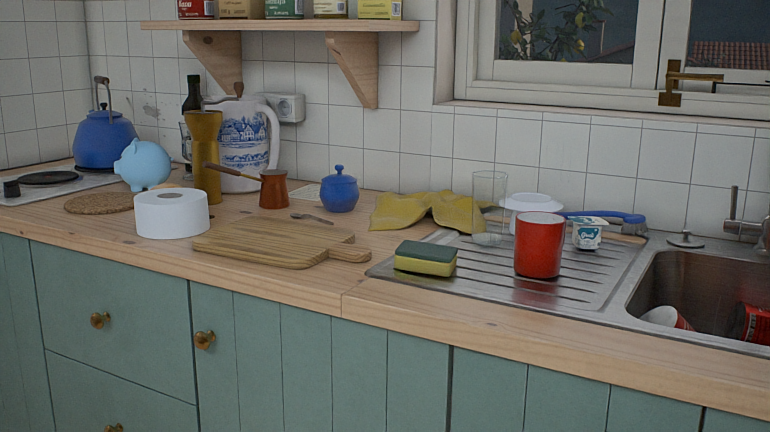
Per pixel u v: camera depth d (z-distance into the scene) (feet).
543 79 5.041
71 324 4.630
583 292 3.432
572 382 2.894
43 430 5.144
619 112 4.650
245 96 5.562
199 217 4.273
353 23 4.407
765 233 3.930
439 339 3.123
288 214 4.767
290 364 3.686
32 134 6.368
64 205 4.837
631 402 2.783
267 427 3.890
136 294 4.204
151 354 4.265
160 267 3.965
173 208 4.144
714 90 4.419
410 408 3.352
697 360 2.696
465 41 5.163
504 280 3.590
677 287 4.098
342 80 5.392
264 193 4.884
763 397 2.477
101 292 4.378
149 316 4.189
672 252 4.067
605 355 2.748
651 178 4.402
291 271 3.659
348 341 3.450
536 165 4.766
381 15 4.659
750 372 2.599
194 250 3.985
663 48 4.587
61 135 6.641
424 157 5.187
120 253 4.119
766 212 4.109
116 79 6.672
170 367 4.200
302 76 5.572
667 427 2.730
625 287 3.444
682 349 2.790
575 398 2.903
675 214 4.378
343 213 4.804
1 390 5.337
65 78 6.590
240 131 5.178
